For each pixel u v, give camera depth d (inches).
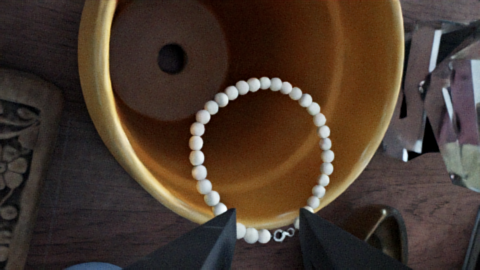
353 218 13.87
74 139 10.63
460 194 18.68
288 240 14.51
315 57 9.65
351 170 8.29
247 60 11.29
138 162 6.19
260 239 7.17
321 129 7.91
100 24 5.61
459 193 18.63
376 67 8.66
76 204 10.94
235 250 13.54
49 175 10.51
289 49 10.18
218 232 4.63
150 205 11.90
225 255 4.87
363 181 15.71
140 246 11.98
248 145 9.88
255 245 13.88
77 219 11.02
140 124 10.03
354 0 8.58
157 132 10.25
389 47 8.37
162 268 3.79
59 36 10.06
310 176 8.66
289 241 14.54
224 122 10.94
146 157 7.58
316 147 9.17
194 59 11.26
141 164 6.24
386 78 8.49
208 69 11.53
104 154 11.05
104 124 6.02
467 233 19.47
